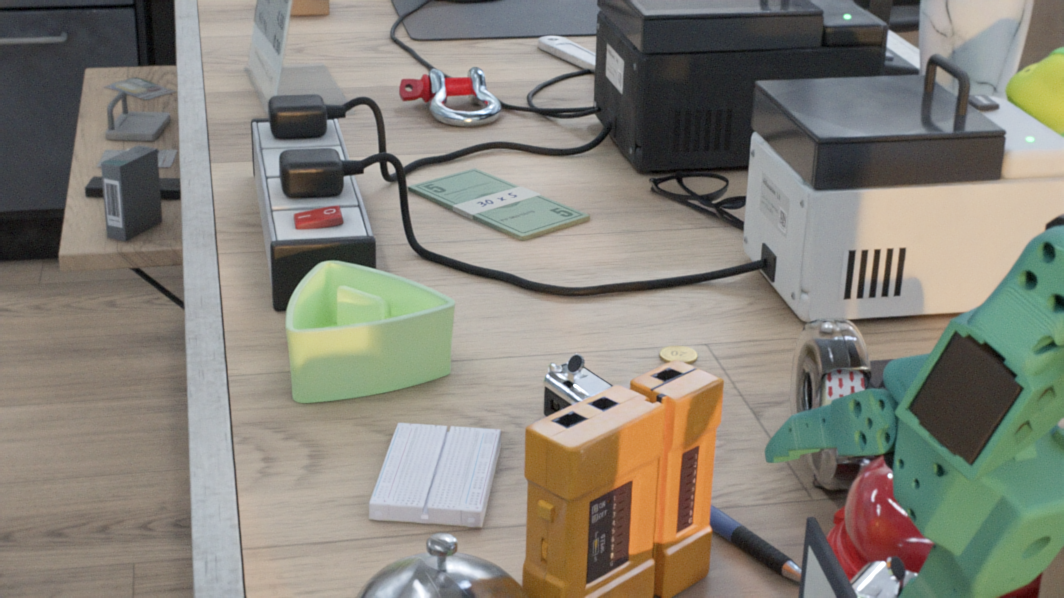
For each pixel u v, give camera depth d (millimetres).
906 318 1036
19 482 2433
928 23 1354
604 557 710
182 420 2616
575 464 670
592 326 1015
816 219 987
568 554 690
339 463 856
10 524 2328
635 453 697
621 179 1256
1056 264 439
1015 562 491
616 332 1008
